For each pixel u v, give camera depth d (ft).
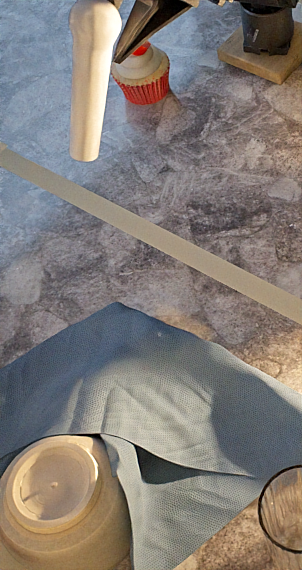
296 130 3.078
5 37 3.464
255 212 2.867
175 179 2.971
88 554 2.060
